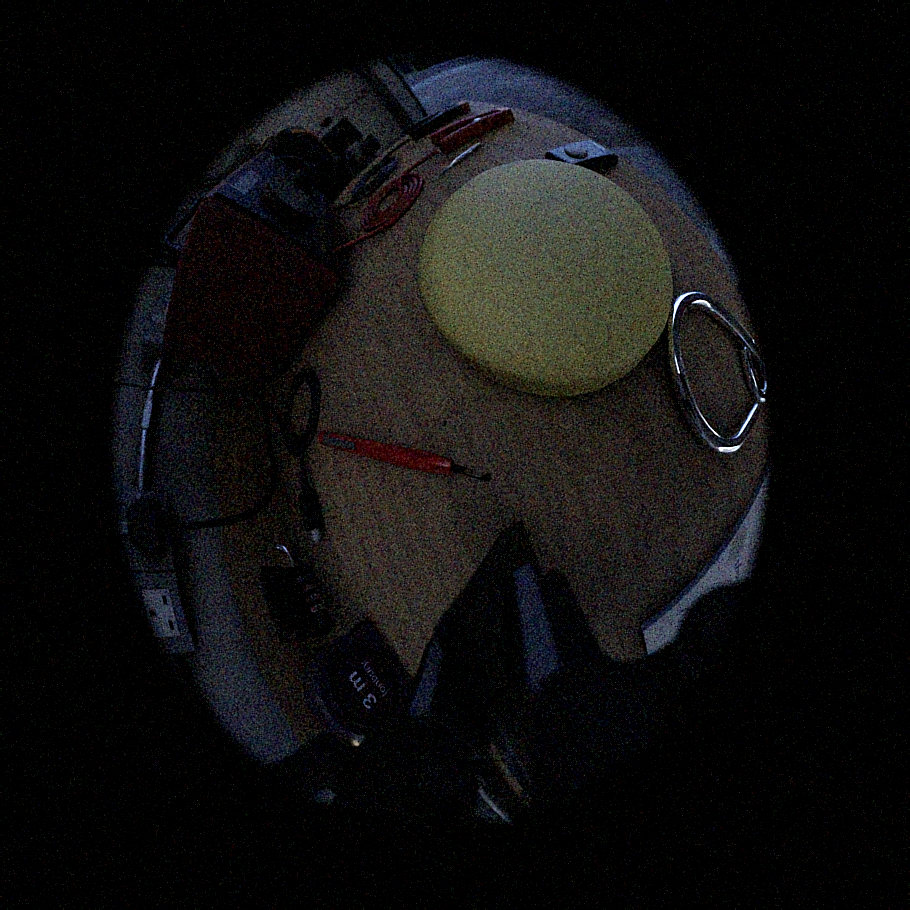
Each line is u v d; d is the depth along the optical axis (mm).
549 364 79
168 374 145
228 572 169
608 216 63
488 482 113
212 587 141
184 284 70
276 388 239
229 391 186
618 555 80
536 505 101
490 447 114
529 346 82
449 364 128
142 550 54
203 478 179
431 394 132
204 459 188
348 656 106
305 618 131
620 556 79
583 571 87
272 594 126
